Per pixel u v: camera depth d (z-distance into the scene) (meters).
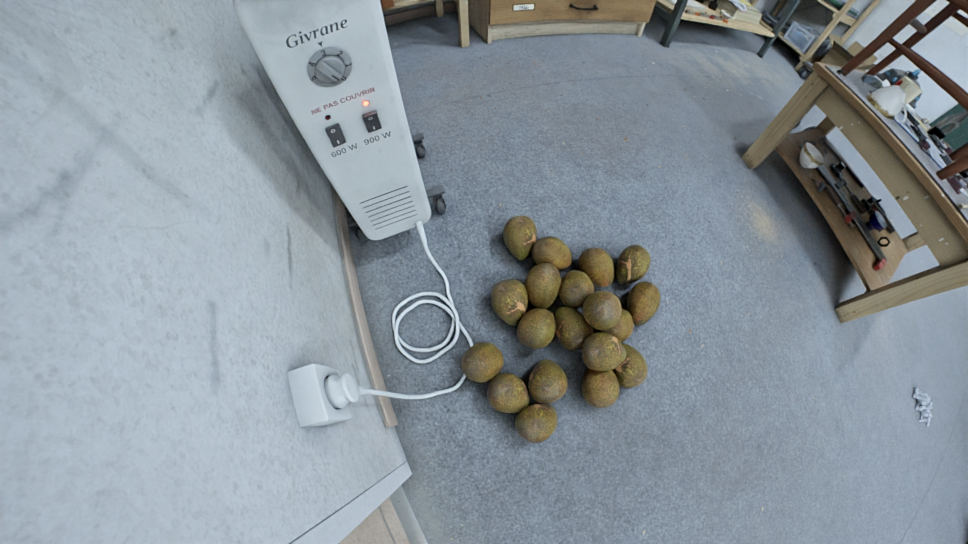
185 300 0.160
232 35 0.268
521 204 0.758
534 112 0.901
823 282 0.699
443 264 0.692
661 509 0.480
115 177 0.108
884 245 0.608
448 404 0.576
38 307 0.058
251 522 0.132
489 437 0.552
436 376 0.597
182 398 0.128
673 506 0.480
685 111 0.969
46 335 0.059
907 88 0.414
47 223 0.066
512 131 0.861
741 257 0.722
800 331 0.634
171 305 0.144
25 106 0.054
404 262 0.692
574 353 0.621
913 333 0.616
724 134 0.938
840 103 0.476
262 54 0.212
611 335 0.538
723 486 0.488
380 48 0.273
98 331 0.084
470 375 0.530
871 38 1.014
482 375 0.527
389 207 0.537
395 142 0.411
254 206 0.305
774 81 1.249
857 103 0.422
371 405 0.488
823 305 0.666
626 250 0.644
